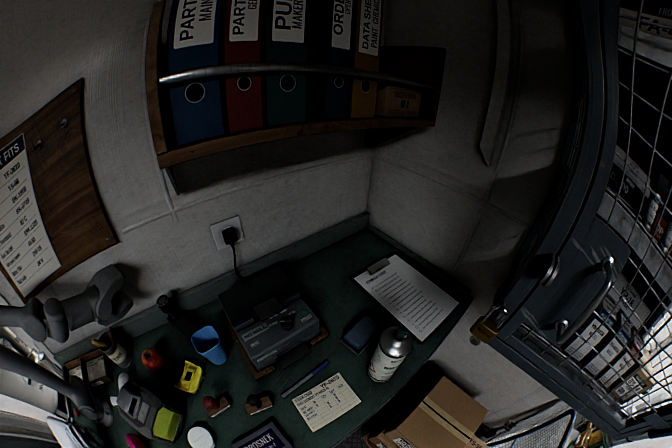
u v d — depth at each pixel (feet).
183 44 0.511
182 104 0.655
